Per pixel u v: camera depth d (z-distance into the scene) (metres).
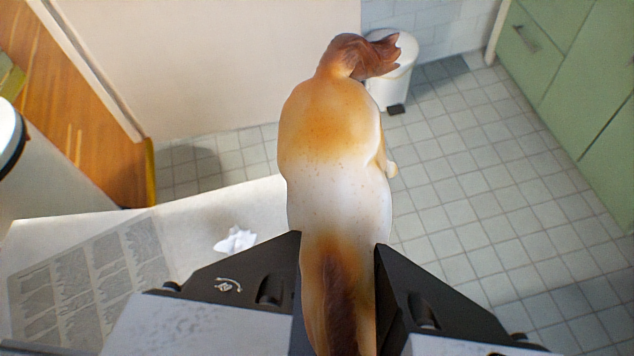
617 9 1.154
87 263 0.569
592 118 1.354
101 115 1.966
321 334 0.156
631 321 1.287
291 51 1.519
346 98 0.183
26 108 2.039
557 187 1.554
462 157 1.661
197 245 0.570
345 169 0.174
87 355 0.108
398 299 0.129
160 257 0.564
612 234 1.440
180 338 0.099
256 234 0.570
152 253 0.568
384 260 0.157
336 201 0.175
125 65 1.463
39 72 2.175
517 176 1.594
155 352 0.095
